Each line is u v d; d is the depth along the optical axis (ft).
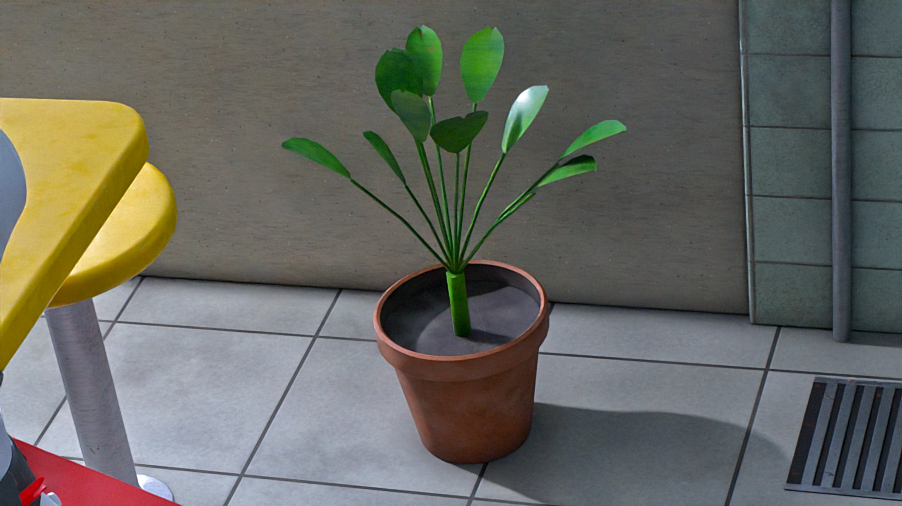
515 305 9.176
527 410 9.171
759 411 9.179
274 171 10.096
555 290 9.961
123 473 9.202
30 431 9.972
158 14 9.780
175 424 9.821
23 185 5.017
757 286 9.500
